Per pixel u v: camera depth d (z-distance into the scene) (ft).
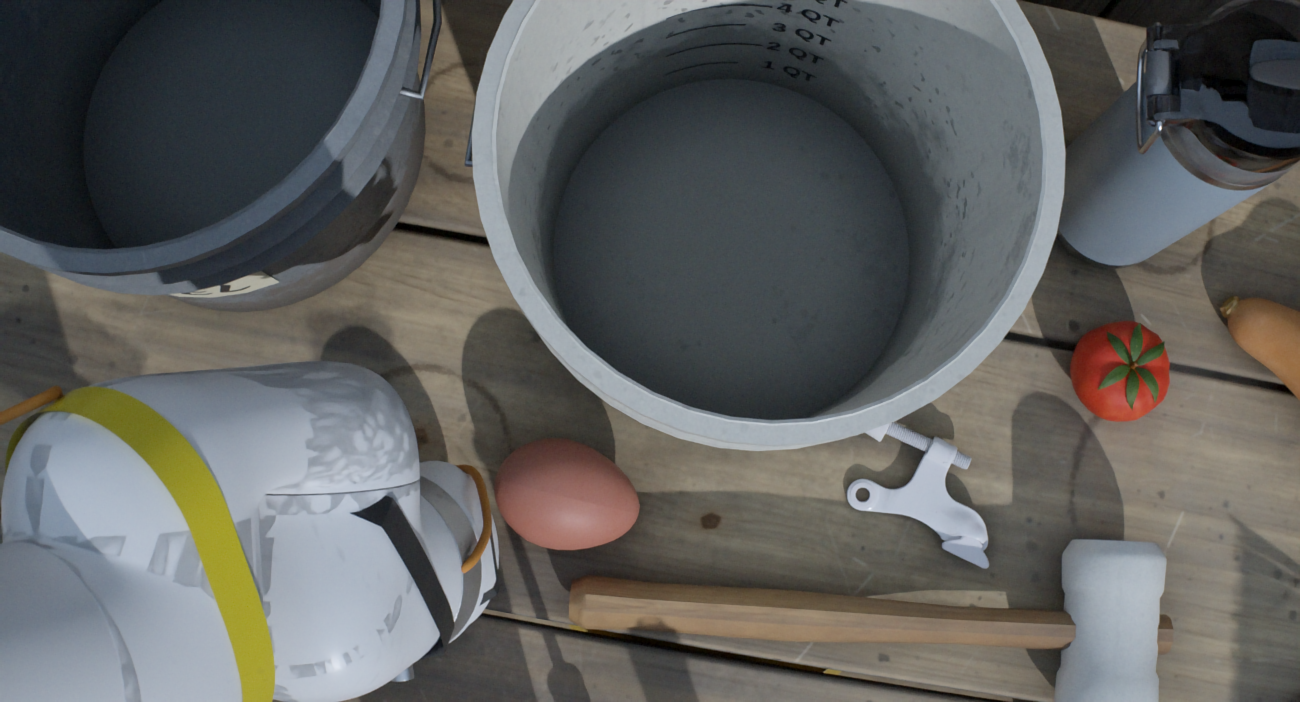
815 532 2.784
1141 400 2.702
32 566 1.329
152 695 1.371
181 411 1.471
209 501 1.441
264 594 1.672
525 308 2.023
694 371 2.795
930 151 2.593
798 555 2.777
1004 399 2.828
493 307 2.817
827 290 2.823
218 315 2.796
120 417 1.426
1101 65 2.922
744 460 2.796
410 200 2.837
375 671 1.718
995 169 2.295
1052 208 2.066
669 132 2.851
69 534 1.386
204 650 1.434
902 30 2.400
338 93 2.839
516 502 2.600
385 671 1.737
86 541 1.386
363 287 2.813
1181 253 2.878
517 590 2.751
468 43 2.881
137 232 2.791
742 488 2.790
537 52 2.201
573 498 2.586
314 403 1.624
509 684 2.728
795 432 2.014
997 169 2.285
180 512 1.420
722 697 2.739
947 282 2.503
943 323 2.375
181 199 2.802
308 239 2.252
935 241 2.648
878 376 2.585
